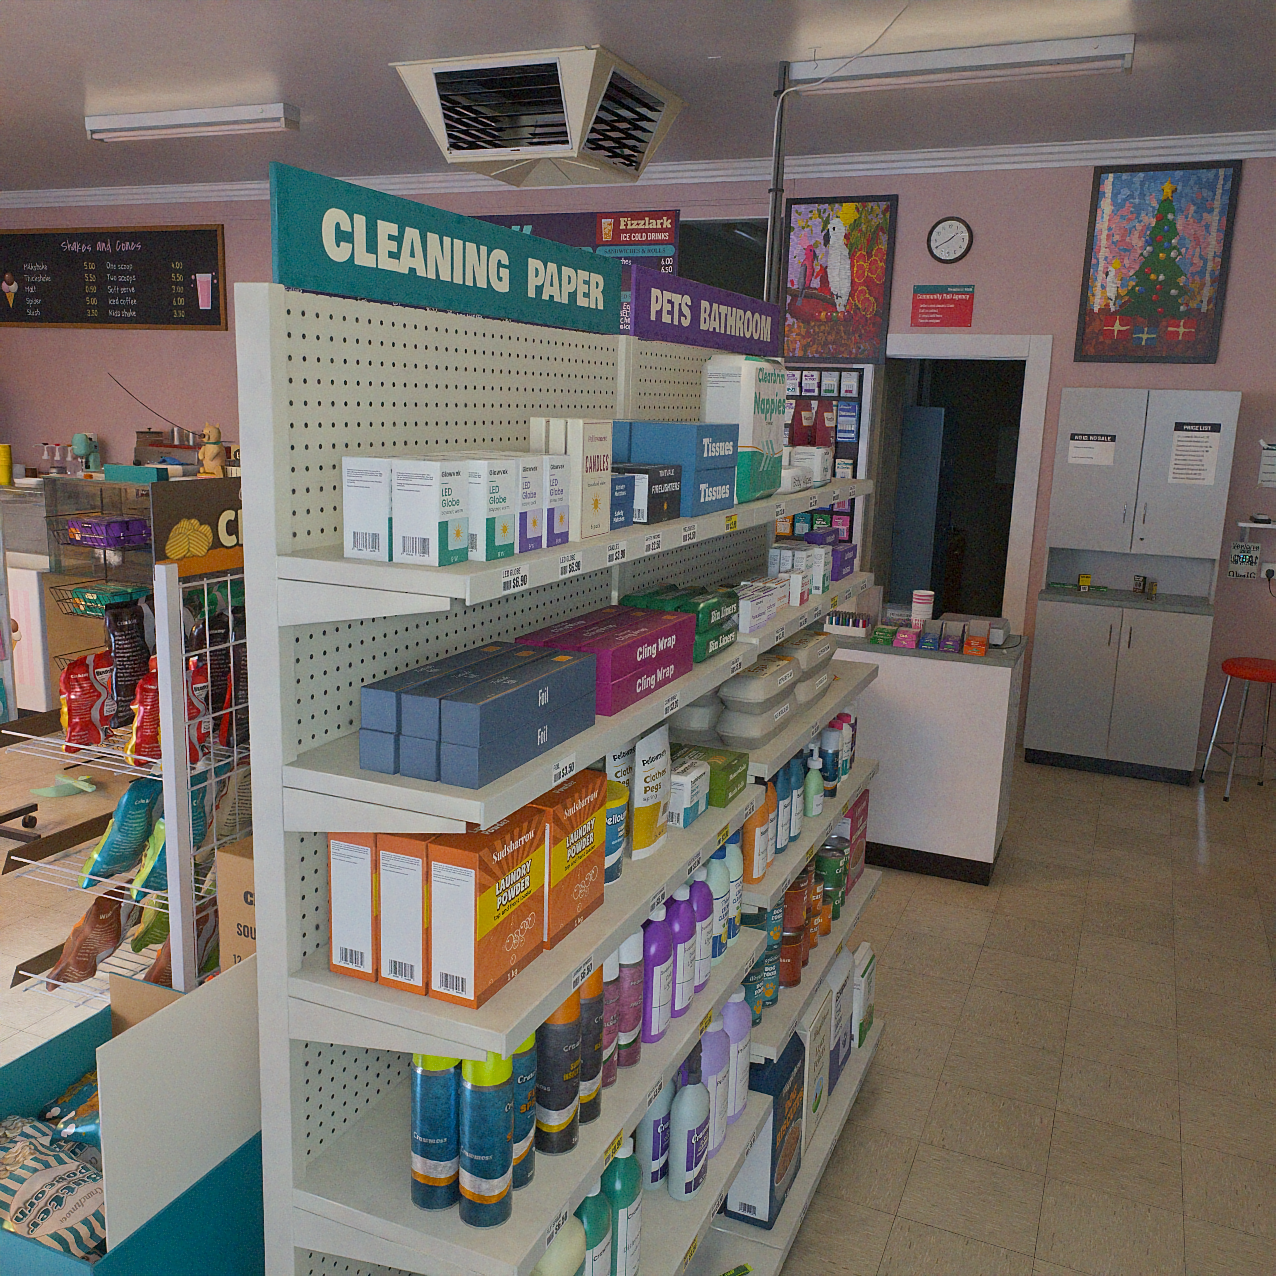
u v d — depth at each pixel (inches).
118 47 187.76
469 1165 56.47
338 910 56.95
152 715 86.39
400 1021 54.93
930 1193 109.62
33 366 352.53
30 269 345.32
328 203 54.50
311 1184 59.79
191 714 85.47
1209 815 215.07
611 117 222.18
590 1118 65.36
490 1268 55.26
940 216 245.35
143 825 88.49
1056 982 150.54
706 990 80.44
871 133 228.48
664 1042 73.82
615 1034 68.49
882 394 263.67
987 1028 138.84
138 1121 60.70
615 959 67.54
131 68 200.10
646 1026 73.27
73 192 331.86
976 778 177.30
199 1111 64.81
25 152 279.78
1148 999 147.10
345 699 59.95
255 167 287.19
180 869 84.42
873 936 161.59
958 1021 140.16
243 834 96.82
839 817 108.99
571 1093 62.22
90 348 342.63
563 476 59.73
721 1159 84.01
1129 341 234.57
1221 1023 142.03
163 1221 62.87
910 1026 138.65
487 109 216.23
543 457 58.14
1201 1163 115.55
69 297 341.30
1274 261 223.51
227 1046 66.31
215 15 169.35
